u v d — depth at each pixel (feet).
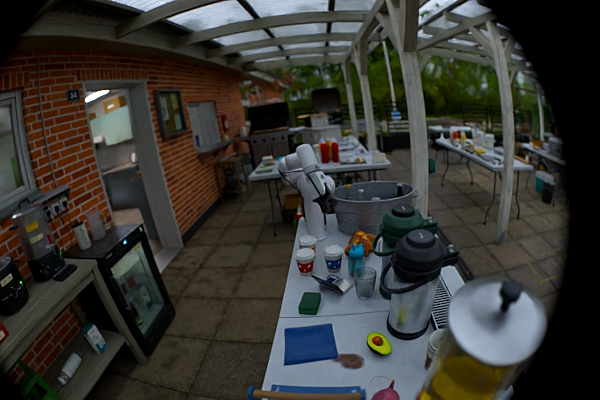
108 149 18.767
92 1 3.364
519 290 0.727
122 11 4.474
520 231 7.058
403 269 2.210
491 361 0.643
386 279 3.020
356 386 1.905
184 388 4.779
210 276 8.870
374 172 9.517
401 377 1.996
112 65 7.028
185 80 12.088
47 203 4.974
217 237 11.614
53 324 4.615
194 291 8.183
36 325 2.903
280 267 8.742
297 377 2.313
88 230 6.324
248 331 6.290
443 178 13.805
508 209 6.293
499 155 8.213
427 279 2.077
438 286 2.901
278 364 2.510
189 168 12.361
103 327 5.683
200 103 14.084
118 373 5.130
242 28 7.612
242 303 7.348
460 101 48.085
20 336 2.466
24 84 3.864
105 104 16.339
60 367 3.999
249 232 11.567
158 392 4.660
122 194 17.768
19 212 3.469
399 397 1.679
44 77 4.451
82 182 6.180
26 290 3.289
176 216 11.006
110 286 4.944
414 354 2.193
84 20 4.081
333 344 2.608
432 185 13.062
